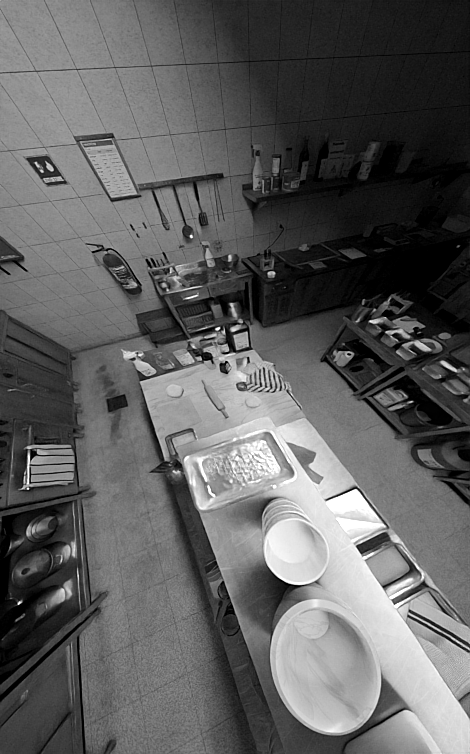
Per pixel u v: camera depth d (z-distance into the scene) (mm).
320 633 305
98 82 1078
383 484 1759
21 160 1215
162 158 1399
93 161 1305
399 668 298
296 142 1558
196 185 1547
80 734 1015
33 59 972
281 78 1265
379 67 1359
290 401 1262
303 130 1511
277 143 1527
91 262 1820
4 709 873
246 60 1167
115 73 1071
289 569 258
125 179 1425
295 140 1546
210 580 827
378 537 890
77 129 1184
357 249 2299
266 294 2210
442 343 1514
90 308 2213
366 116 1559
